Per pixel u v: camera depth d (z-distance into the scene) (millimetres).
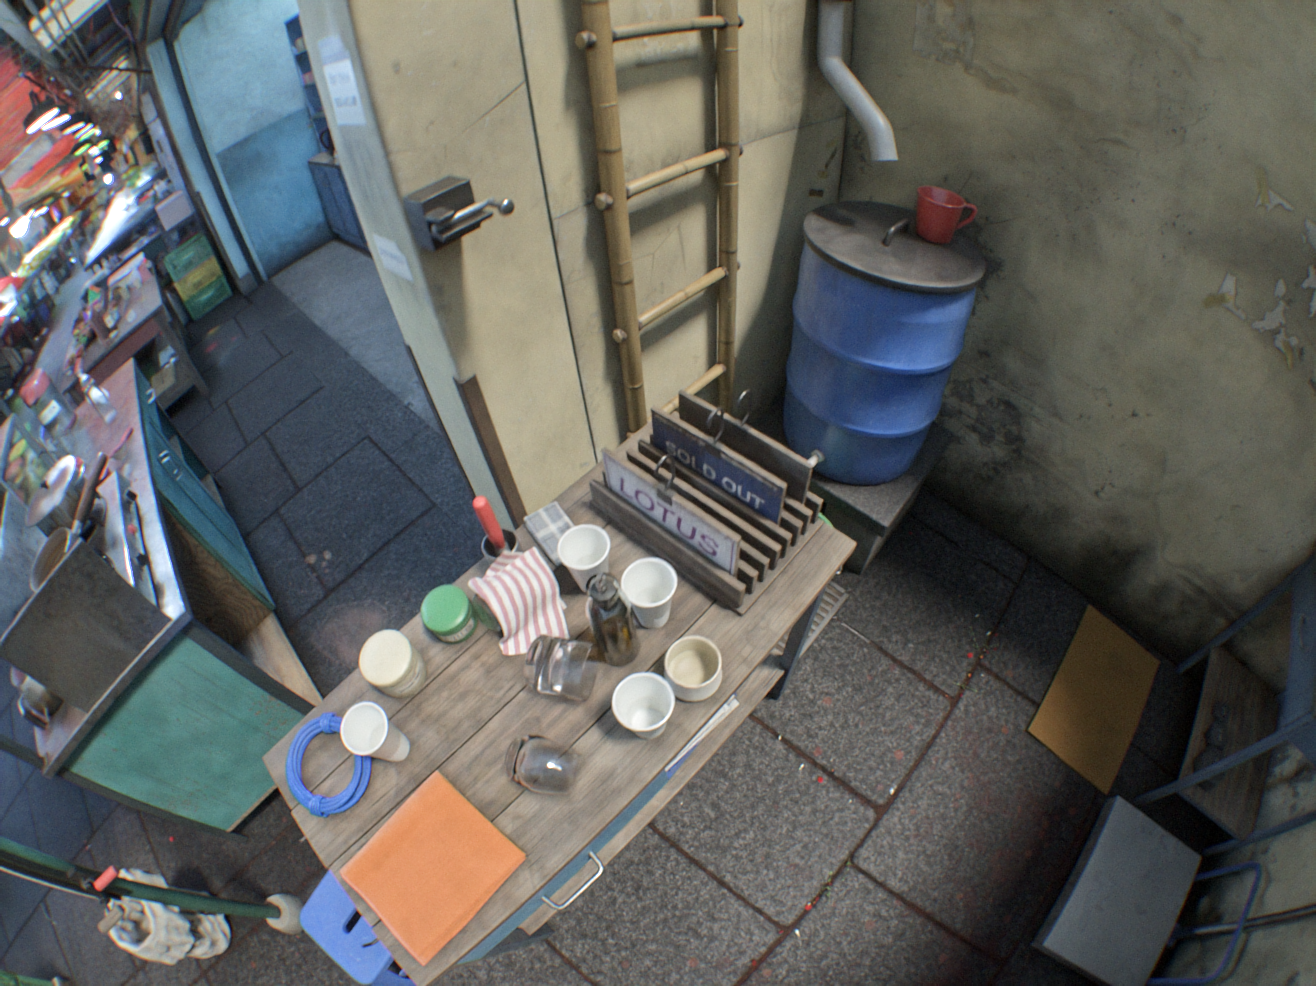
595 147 841
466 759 805
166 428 1900
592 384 1211
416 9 472
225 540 1667
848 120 1310
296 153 3214
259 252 3485
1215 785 1004
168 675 932
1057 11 683
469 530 2056
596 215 942
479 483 1299
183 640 941
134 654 826
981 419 1692
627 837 1213
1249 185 605
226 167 2821
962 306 1146
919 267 1117
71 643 677
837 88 1048
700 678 865
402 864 695
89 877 528
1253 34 332
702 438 945
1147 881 1023
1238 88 468
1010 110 972
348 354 2823
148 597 872
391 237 753
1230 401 961
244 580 1587
